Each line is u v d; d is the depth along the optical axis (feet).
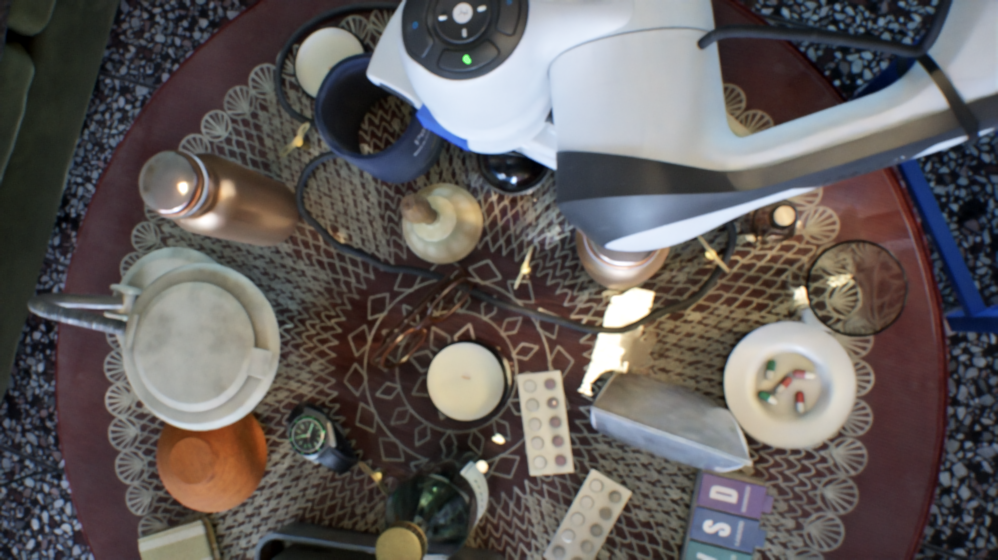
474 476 2.653
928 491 2.657
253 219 2.737
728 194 1.549
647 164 1.556
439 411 2.785
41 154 5.432
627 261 2.128
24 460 6.047
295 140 3.003
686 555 2.672
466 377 2.789
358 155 2.605
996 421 4.758
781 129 1.536
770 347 2.705
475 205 2.945
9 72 4.822
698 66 1.587
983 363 4.788
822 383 2.686
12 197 5.319
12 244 5.414
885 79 4.075
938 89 1.413
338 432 3.010
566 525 2.847
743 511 2.642
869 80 4.993
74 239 6.048
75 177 6.071
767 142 1.533
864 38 1.384
